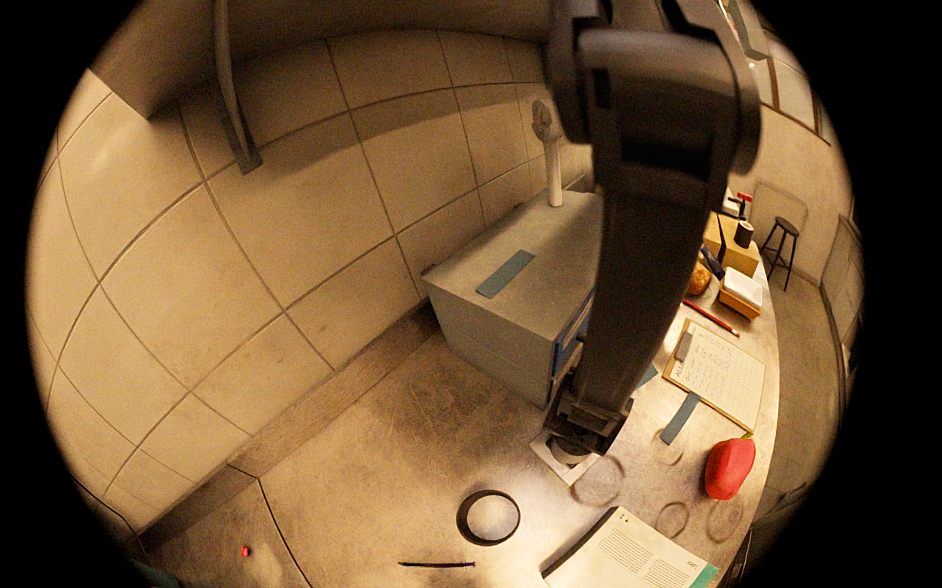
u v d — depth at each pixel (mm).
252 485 296
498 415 351
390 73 282
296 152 251
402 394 420
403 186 372
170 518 139
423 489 284
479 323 319
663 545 101
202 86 132
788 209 677
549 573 137
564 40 61
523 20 269
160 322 180
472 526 230
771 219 912
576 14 54
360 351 413
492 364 366
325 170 285
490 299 296
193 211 186
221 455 262
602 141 74
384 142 324
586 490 226
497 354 334
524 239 378
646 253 92
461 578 171
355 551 212
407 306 458
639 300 107
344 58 232
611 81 56
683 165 70
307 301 327
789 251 798
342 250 341
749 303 266
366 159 317
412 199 391
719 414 204
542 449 282
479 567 181
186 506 182
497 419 346
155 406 174
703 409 227
